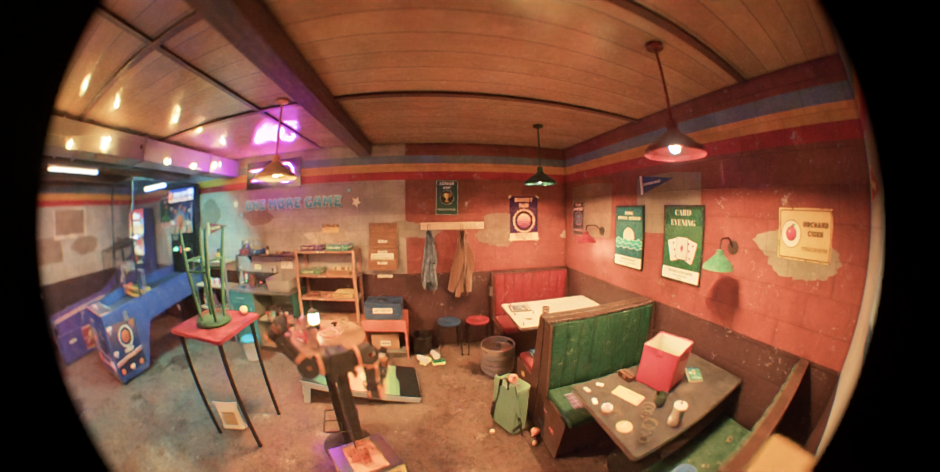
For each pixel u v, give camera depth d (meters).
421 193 3.527
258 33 0.691
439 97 2.007
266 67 0.962
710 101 1.245
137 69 0.480
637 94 1.621
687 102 1.484
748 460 0.238
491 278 3.653
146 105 0.843
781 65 0.490
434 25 1.074
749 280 1.025
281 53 0.919
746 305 1.023
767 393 0.628
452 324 3.326
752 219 1.019
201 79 0.971
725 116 1.139
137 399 0.819
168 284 2.164
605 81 1.530
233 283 3.118
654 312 2.004
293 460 1.282
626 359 1.981
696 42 0.772
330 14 0.869
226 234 3.143
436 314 3.645
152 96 0.805
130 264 1.564
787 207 0.714
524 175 3.695
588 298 3.188
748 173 1.024
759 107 0.813
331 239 3.399
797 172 0.604
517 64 1.462
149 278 2.177
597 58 1.260
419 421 2.044
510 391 1.830
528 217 3.735
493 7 0.933
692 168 1.562
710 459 0.639
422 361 3.039
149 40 0.379
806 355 0.405
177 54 0.631
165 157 1.567
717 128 1.241
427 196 3.539
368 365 1.151
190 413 1.211
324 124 1.997
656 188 2.013
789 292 0.667
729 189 1.213
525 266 3.772
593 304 2.936
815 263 0.475
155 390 1.149
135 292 1.628
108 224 1.784
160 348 1.897
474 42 1.237
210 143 2.149
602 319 1.899
